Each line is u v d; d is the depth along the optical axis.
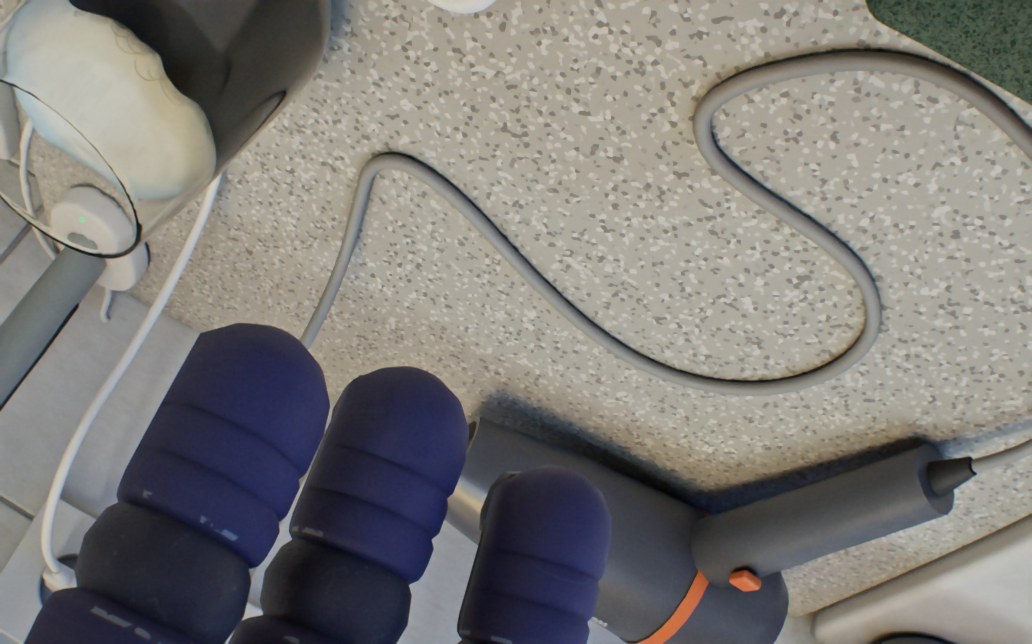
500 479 0.105
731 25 0.253
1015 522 0.395
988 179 0.258
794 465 0.421
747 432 0.413
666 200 0.319
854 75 0.250
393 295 0.432
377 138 0.349
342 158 0.366
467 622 0.092
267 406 0.074
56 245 0.534
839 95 0.257
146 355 0.534
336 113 0.346
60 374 0.510
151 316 0.393
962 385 0.333
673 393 0.411
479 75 0.305
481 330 0.428
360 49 0.315
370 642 0.082
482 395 0.476
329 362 0.512
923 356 0.330
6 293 0.525
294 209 0.407
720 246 0.327
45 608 0.063
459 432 0.094
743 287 0.339
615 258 0.353
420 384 0.093
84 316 0.534
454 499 0.429
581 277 0.370
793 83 0.261
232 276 0.477
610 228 0.341
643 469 0.476
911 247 0.291
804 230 0.297
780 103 0.268
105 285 0.506
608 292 0.371
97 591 0.065
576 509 0.095
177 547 0.066
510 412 0.479
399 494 0.087
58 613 0.062
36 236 0.551
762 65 0.260
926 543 0.433
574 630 0.091
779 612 0.449
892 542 0.444
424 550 0.088
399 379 0.093
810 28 0.244
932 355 0.327
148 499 0.068
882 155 0.268
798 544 0.395
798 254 0.315
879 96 0.252
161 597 0.064
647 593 0.430
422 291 0.421
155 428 0.072
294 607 0.081
